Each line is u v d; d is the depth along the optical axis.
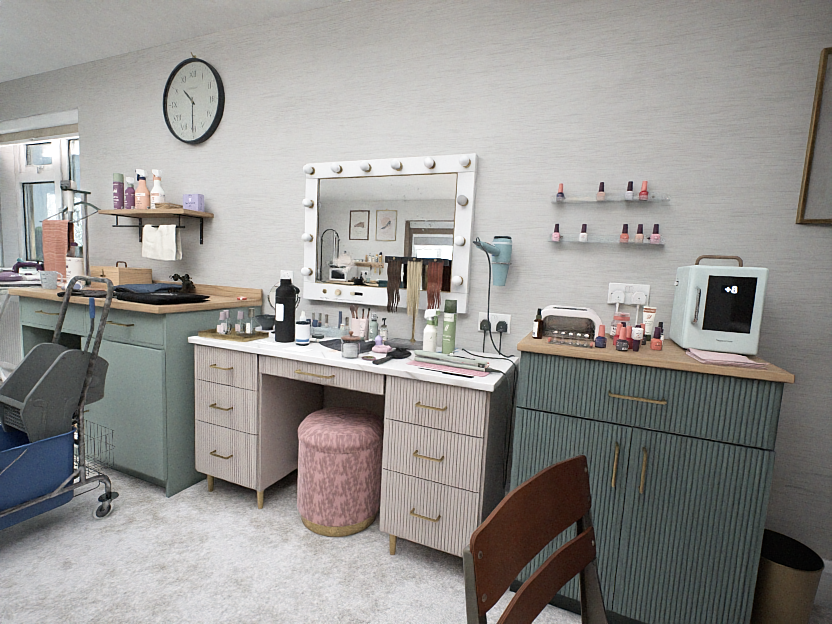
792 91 1.408
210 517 1.805
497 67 1.778
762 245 1.473
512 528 0.607
